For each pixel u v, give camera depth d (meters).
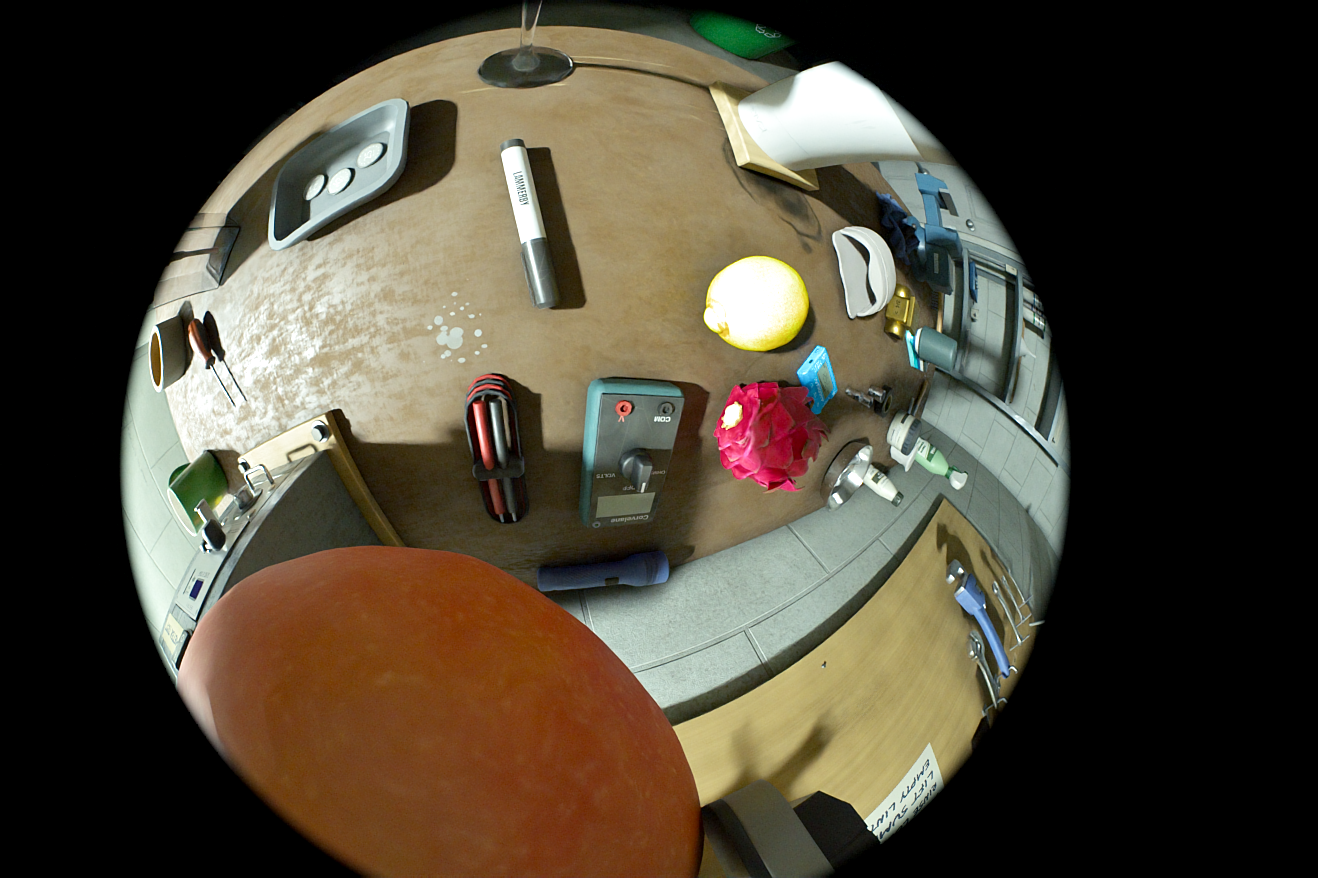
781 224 0.147
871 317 0.218
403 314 0.143
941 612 0.147
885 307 0.210
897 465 0.531
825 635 0.245
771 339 0.151
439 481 0.224
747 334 0.154
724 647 0.276
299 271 0.084
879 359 0.264
